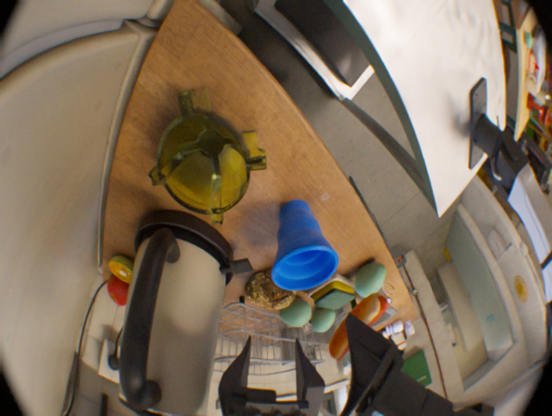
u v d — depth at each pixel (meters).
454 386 0.866
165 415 0.100
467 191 1.485
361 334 0.195
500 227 0.878
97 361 0.230
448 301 2.659
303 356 0.182
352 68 0.697
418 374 1.286
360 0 0.128
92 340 0.248
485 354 1.298
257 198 0.233
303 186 0.228
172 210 0.228
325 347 0.928
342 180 0.227
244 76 0.149
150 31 0.130
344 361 0.951
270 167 0.209
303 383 0.150
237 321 0.496
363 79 0.813
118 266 0.263
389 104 1.032
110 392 0.211
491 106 0.173
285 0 0.527
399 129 1.143
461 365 1.718
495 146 0.157
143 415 0.086
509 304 0.652
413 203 1.638
